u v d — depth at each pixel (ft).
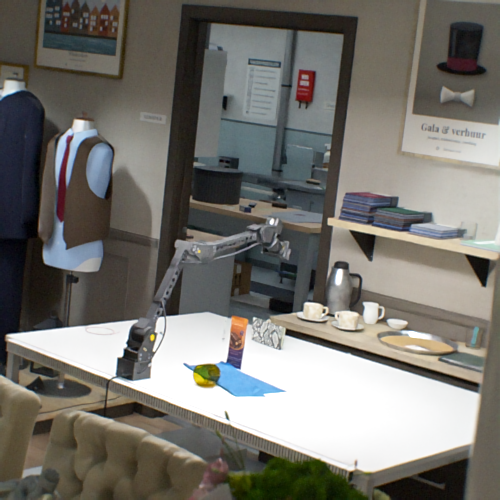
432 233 17.012
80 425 10.516
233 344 15.257
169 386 14.144
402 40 18.022
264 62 38.640
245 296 29.983
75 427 10.529
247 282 30.305
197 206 29.202
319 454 12.276
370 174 18.511
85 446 10.450
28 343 15.414
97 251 21.108
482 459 4.289
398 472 12.309
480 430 4.307
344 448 12.538
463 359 16.161
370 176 18.513
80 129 20.909
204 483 6.924
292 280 37.400
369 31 18.390
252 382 14.707
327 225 19.033
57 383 21.727
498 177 17.118
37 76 23.350
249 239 15.701
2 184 21.852
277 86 38.351
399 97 18.106
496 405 4.233
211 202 29.461
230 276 23.479
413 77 17.900
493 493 4.255
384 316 18.478
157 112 21.341
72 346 15.507
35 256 23.658
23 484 8.982
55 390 21.542
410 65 17.877
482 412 4.300
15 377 15.779
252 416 13.311
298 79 37.656
